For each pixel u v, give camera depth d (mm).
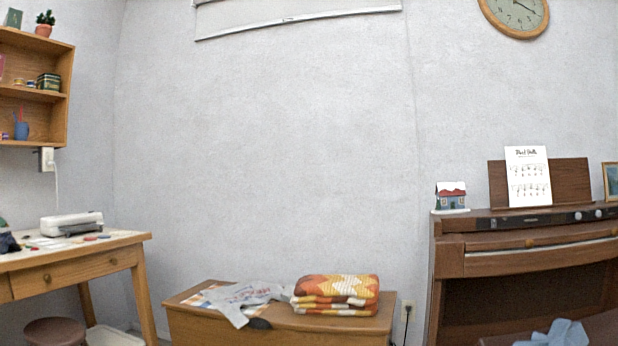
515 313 1281
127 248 1338
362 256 1554
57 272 950
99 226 1394
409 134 1496
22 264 777
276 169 1667
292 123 1645
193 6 1766
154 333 1427
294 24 1642
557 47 1272
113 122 1981
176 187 1830
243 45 1719
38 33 1214
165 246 1858
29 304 1219
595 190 1222
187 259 1815
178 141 1826
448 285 1380
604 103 1195
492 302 1318
